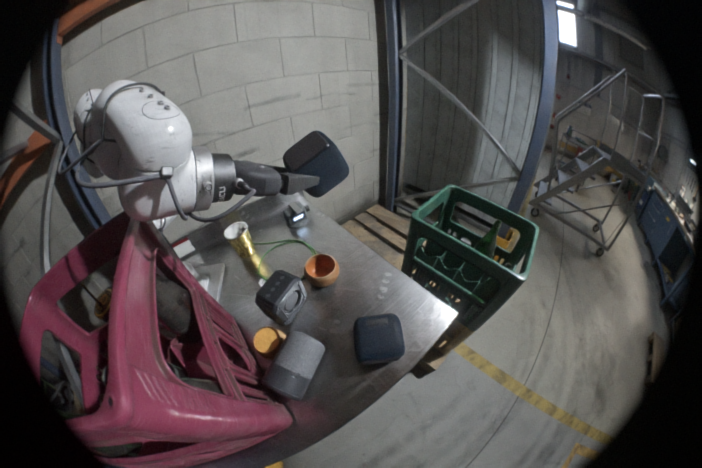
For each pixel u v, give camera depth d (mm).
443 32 1073
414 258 695
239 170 217
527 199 2021
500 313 1037
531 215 1774
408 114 1762
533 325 889
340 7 858
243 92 844
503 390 636
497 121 1157
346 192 1665
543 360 672
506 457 279
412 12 1127
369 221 1702
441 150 1675
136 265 144
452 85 1286
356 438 595
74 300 422
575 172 2252
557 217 1472
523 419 434
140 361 74
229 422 106
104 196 544
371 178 1788
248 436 131
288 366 276
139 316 107
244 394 198
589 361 461
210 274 516
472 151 1440
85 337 130
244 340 366
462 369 818
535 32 571
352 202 1769
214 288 477
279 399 269
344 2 848
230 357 329
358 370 327
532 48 664
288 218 661
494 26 763
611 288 761
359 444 565
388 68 1197
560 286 1036
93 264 157
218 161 200
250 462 152
